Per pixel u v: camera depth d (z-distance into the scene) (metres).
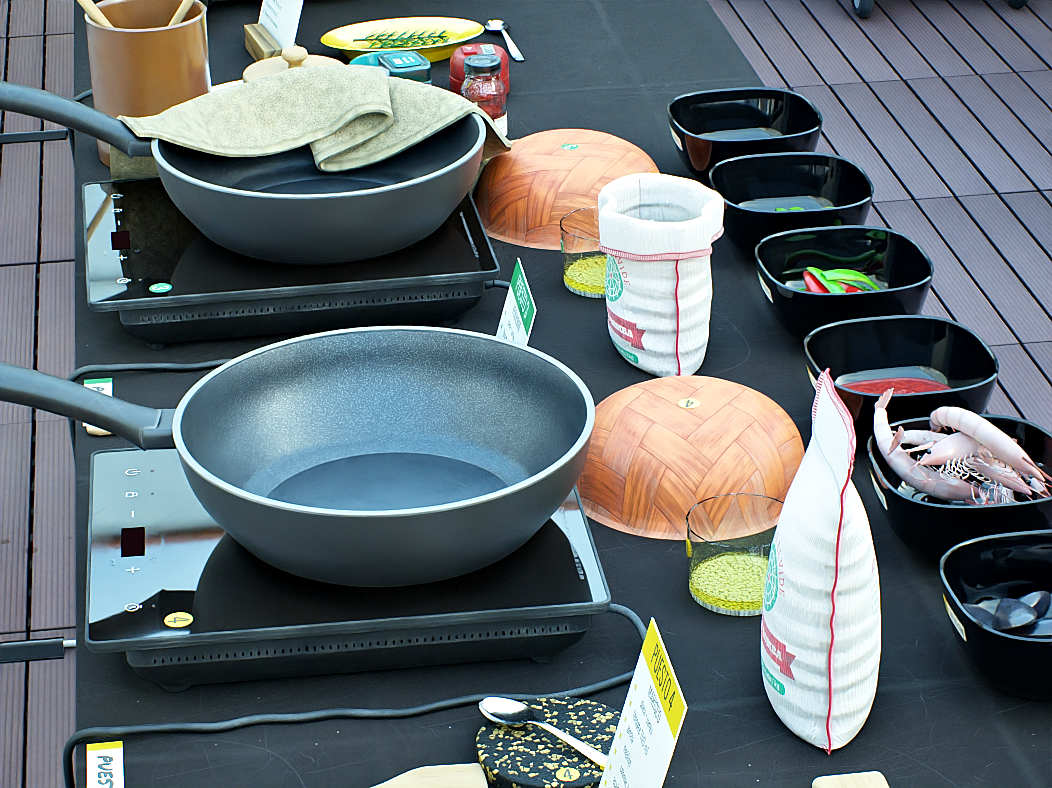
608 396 2.322
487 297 2.513
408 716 1.872
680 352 2.342
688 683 1.909
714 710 1.877
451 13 3.268
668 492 2.094
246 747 1.844
